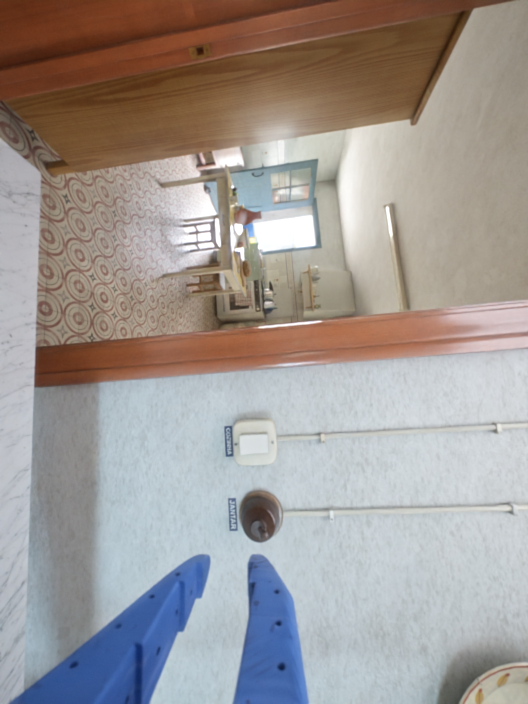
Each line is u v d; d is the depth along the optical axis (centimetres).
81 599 38.5
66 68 77.8
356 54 93.9
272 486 37.7
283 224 728.6
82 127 112.2
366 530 35.7
